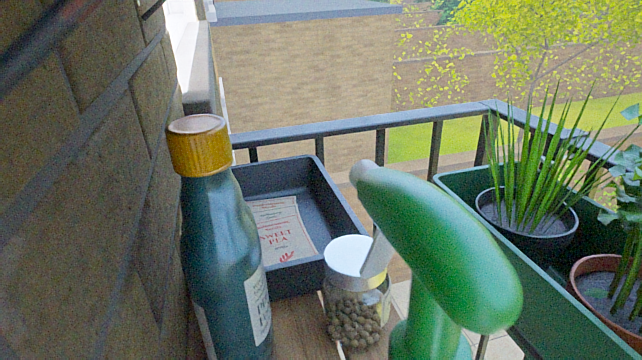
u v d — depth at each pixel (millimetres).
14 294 108
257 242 243
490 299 110
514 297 112
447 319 136
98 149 194
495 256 118
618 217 316
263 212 504
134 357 195
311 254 420
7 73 75
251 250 232
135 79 305
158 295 264
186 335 348
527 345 372
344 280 285
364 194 163
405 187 145
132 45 312
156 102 376
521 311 397
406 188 144
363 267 195
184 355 314
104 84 223
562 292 332
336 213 453
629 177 335
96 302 160
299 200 538
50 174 147
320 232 470
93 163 184
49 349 120
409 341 153
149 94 349
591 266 391
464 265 115
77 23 75
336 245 313
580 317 321
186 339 345
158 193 316
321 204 514
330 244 314
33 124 134
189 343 338
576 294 345
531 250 428
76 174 163
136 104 297
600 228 447
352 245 312
